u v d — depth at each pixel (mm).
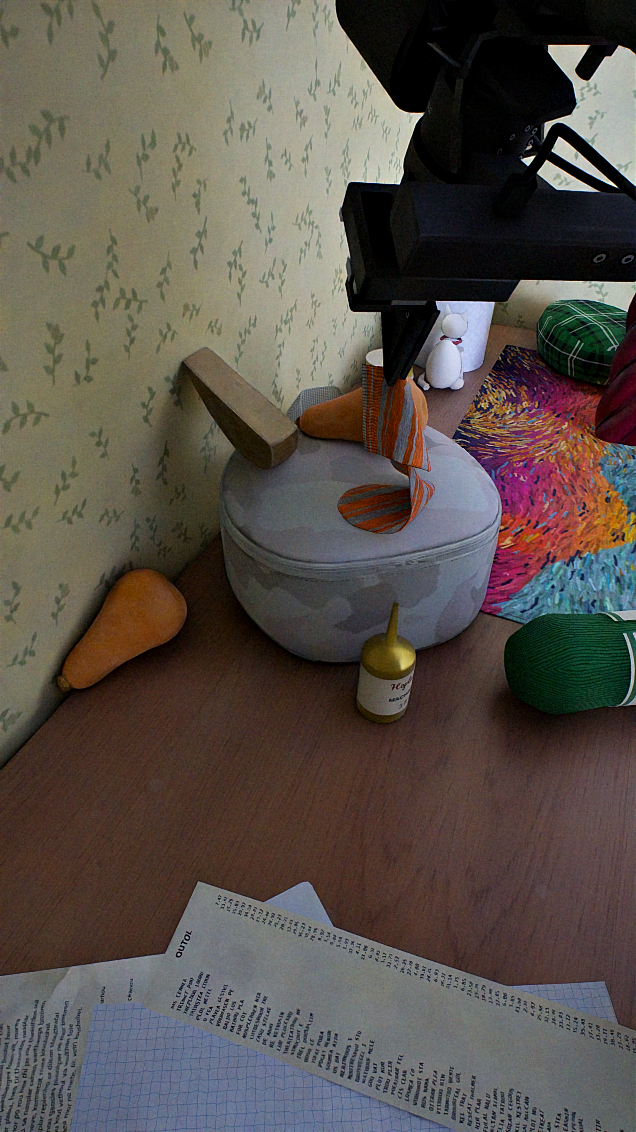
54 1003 380
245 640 601
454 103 319
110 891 430
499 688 569
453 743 525
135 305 514
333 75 707
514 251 297
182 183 525
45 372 447
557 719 546
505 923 423
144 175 482
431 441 635
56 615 531
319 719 538
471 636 615
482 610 639
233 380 574
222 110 546
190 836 459
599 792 496
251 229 640
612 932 421
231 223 605
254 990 388
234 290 643
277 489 570
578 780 503
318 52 664
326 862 449
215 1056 363
